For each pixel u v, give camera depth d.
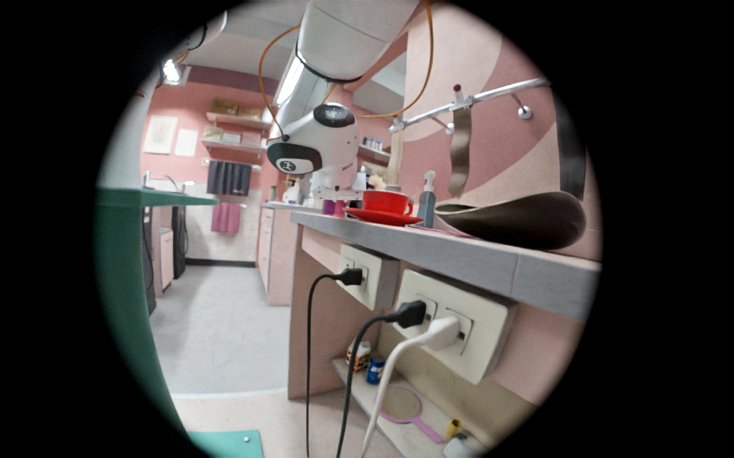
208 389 0.710
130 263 0.195
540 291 0.096
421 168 0.825
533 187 0.434
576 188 0.247
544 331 0.115
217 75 2.017
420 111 0.825
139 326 0.205
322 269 0.767
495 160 0.536
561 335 0.101
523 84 0.323
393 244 0.228
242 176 2.382
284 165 0.365
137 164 0.198
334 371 0.877
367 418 0.735
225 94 2.136
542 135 0.395
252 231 2.638
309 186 2.206
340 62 0.186
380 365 0.705
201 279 1.953
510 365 0.133
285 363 1.042
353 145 0.348
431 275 0.211
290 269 1.758
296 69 1.689
